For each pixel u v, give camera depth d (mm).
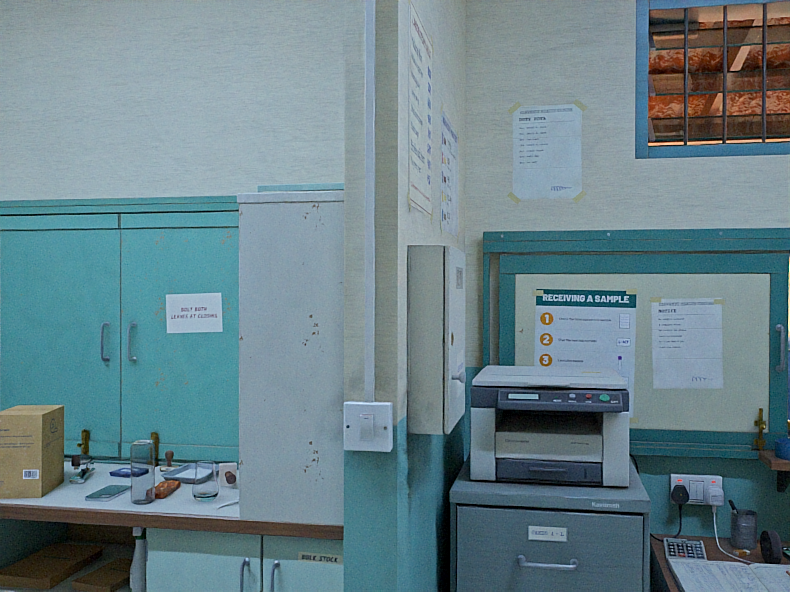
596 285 2410
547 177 2464
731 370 2339
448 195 2094
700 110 4513
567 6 2449
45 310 2762
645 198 2411
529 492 1857
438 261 1495
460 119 2374
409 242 1533
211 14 2672
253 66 2645
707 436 2350
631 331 2391
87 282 2730
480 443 1949
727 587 1914
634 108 2414
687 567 2053
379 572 1431
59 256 2749
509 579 1849
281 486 1506
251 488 1518
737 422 2337
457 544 1872
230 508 2153
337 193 1479
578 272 2416
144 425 2695
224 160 2668
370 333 1416
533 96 2471
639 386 2389
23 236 2775
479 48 2502
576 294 2421
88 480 2470
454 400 1576
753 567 2067
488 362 2470
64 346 2749
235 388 2631
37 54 2797
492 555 1856
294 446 1501
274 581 2071
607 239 2389
